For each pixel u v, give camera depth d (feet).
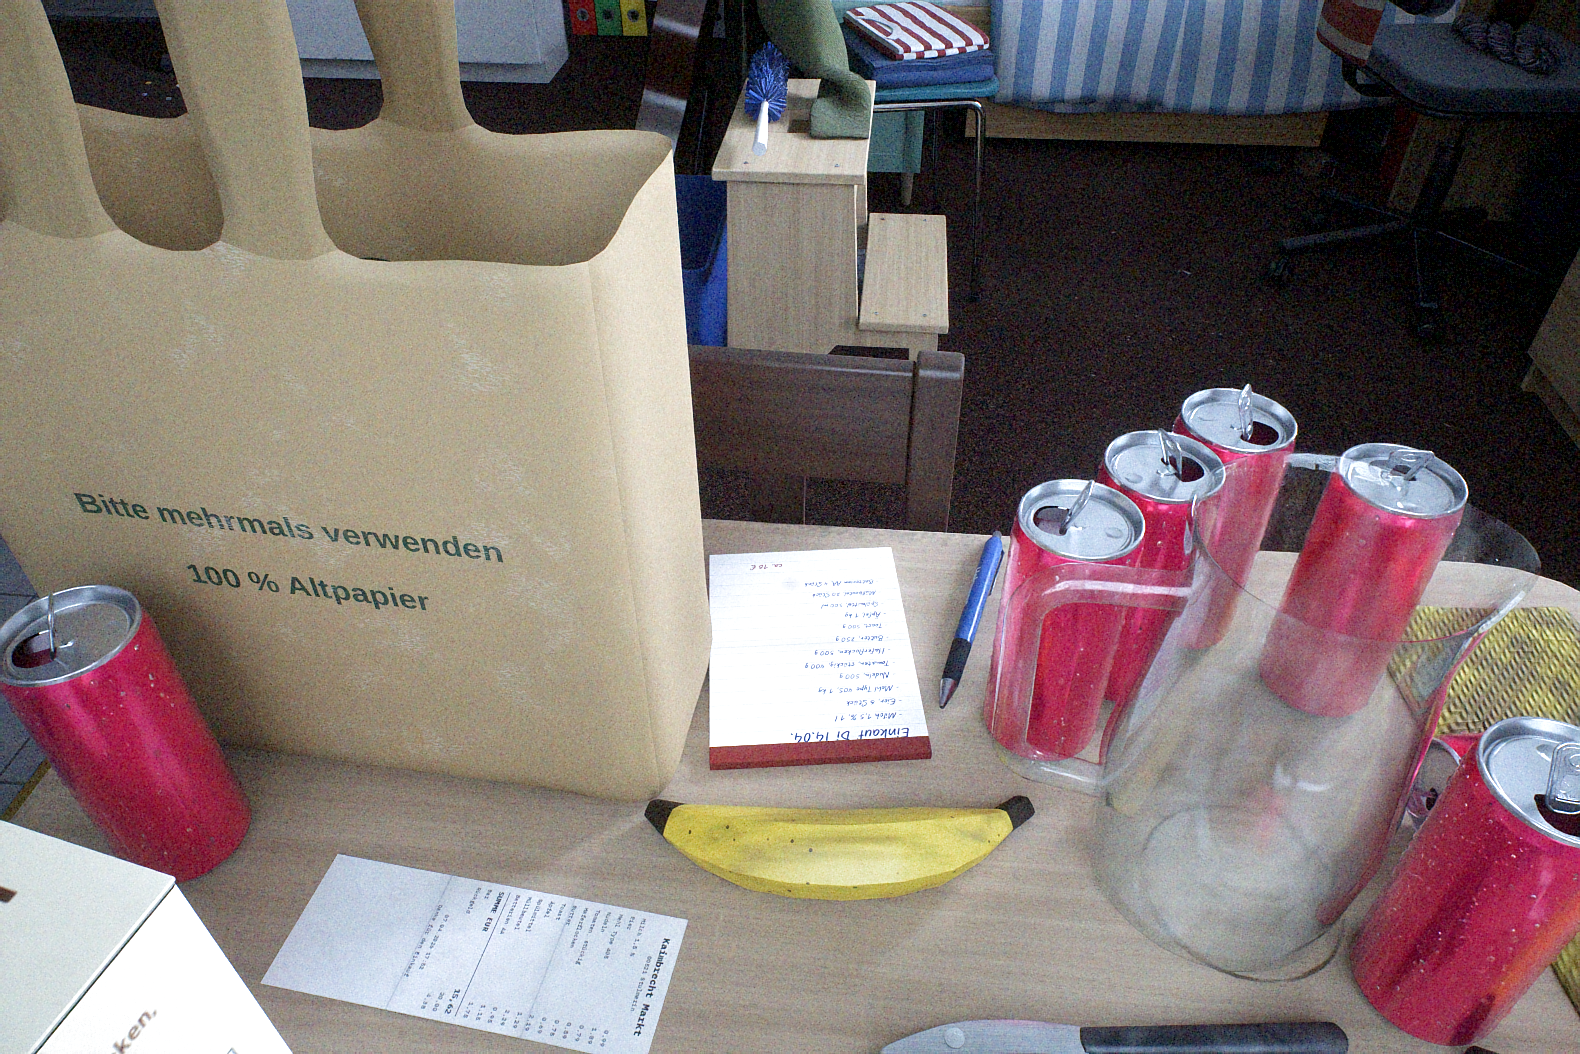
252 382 1.210
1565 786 1.136
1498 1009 1.268
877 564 2.015
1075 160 9.579
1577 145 7.691
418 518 1.310
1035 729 1.620
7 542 1.466
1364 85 7.020
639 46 11.767
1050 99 9.149
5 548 5.755
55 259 1.158
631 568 1.322
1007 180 9.264
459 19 10.747
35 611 1.355
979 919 1.481
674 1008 1.389
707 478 6.160
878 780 1.660
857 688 1.782
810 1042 1.355
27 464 1.363
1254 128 9.465
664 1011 1.387
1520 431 6.435
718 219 7.126
